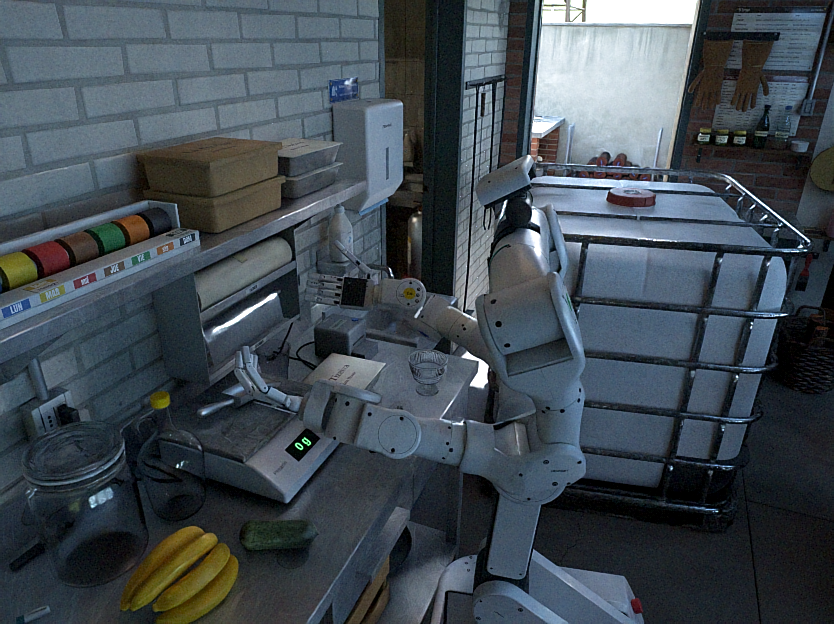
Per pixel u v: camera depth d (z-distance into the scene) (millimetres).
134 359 1354
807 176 3356
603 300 2101
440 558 2025
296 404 1049
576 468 1021
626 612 1615
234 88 1504
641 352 2186
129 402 1360
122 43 1188
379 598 1784
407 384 1694
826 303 4025
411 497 1497
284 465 1277
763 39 3188
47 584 1069
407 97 4047
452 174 3240
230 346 1498
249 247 1541
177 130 1356
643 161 7538
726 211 2553
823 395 3358
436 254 3459
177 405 1476
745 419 2190
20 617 992
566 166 3125
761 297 2026
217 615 1017
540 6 3654
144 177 1291
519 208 1066
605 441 2366
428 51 3040
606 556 2299
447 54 3011
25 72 1020
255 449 1254
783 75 3223
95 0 1119
